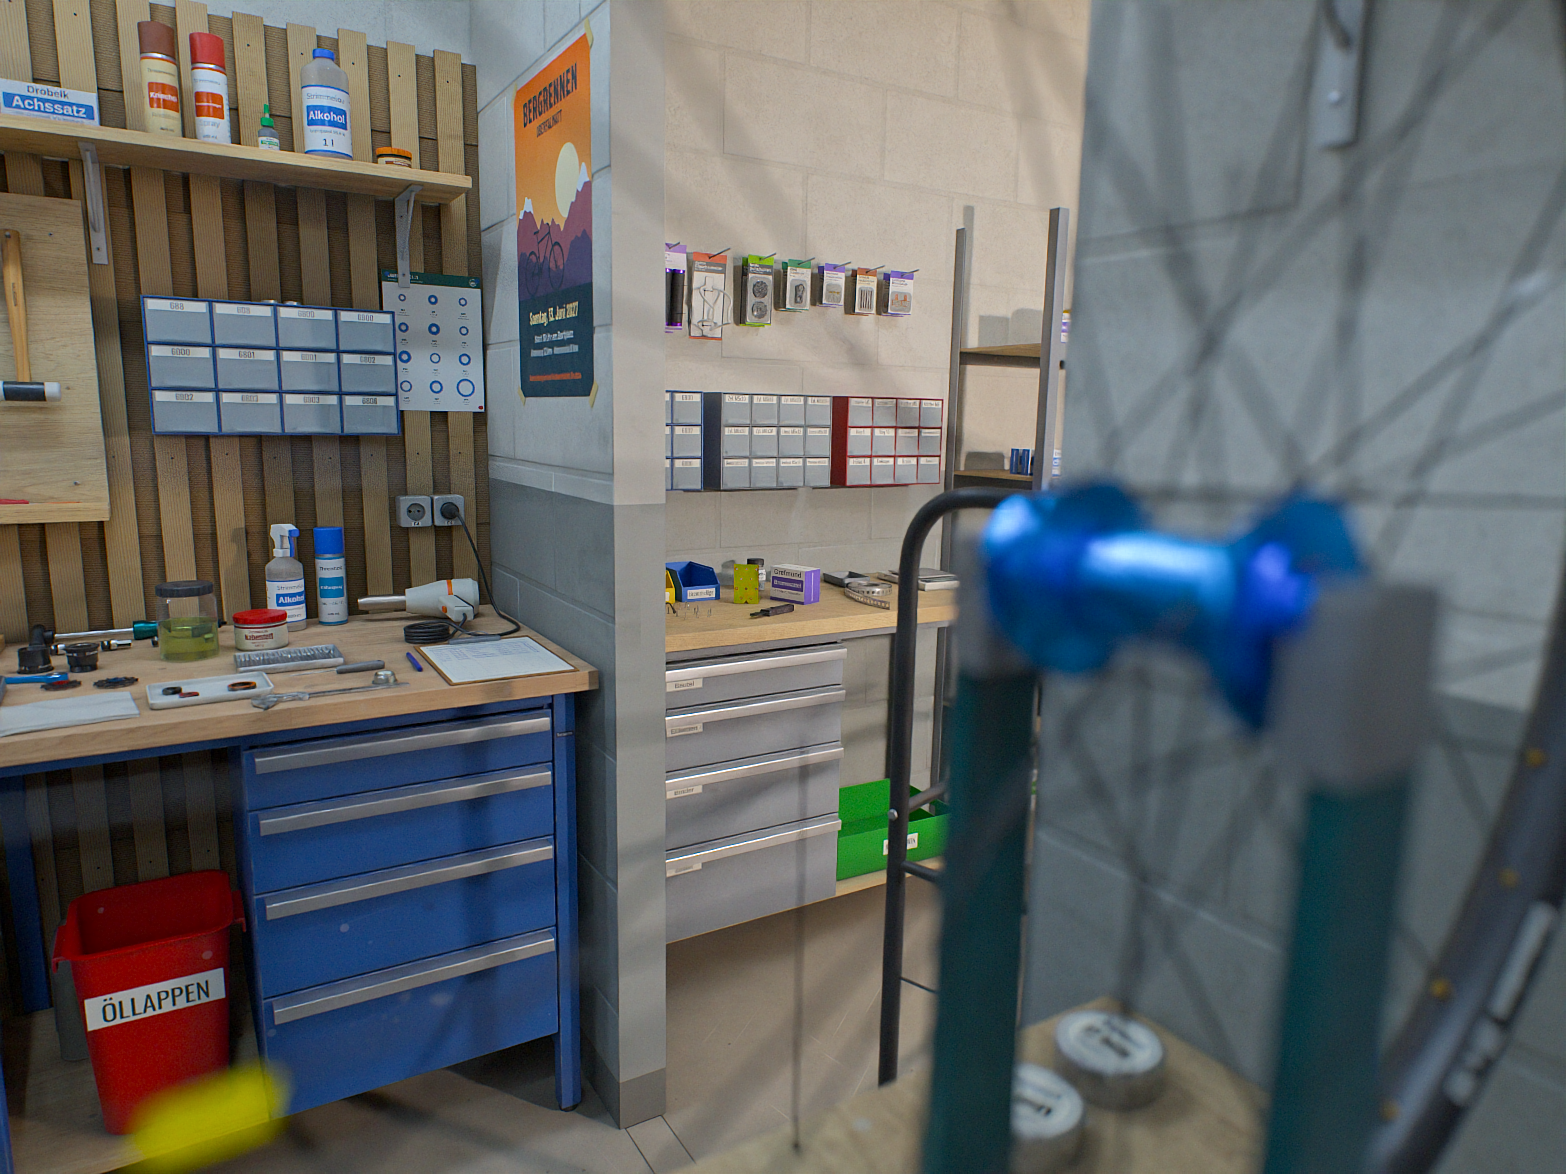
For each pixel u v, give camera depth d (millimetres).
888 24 2718
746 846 2300
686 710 2194
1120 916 842
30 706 1500
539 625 2122
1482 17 570
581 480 179
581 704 1936
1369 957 250
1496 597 585
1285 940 246
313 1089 1710
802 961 2541
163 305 1846
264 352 1942
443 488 2316
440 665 1802
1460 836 612
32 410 1859
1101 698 237
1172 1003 803
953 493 211
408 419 2239
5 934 2011
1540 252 555
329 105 1948
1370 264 632
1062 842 894
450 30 2210
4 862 1991
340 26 2100
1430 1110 421
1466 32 577
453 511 2221
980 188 2967
